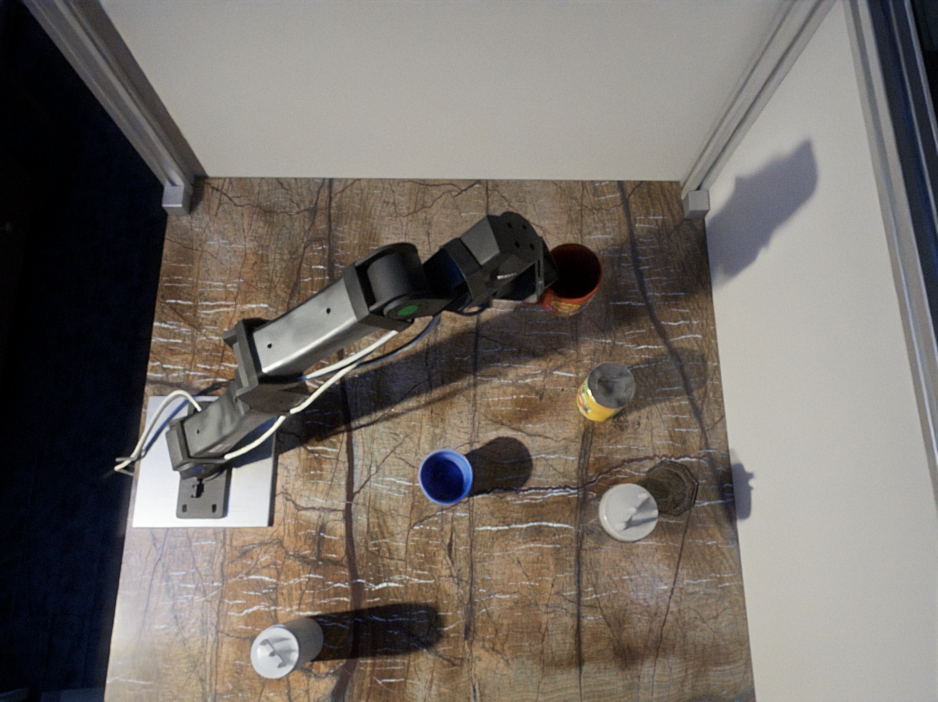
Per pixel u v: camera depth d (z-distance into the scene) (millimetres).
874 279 783
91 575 1913
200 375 1213
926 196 674
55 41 925
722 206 1231
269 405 861
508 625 1110
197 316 1243
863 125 806
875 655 779
